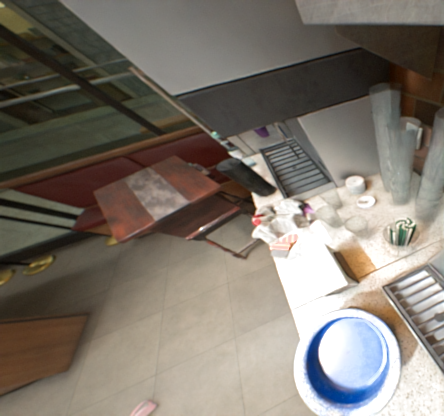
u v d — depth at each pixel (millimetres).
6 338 1099
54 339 1235
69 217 1742
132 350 1228
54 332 1252
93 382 1141
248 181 632
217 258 1608
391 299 422
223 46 275
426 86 435
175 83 287
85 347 1281
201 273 1533
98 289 1571
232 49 281
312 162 793
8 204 1464
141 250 1789
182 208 934
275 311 1262
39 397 1130
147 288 1512
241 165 583
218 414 972
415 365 360
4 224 2409
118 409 1041
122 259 1749
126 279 1597
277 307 1277
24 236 2186
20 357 1098
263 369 1067
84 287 1603
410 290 441
